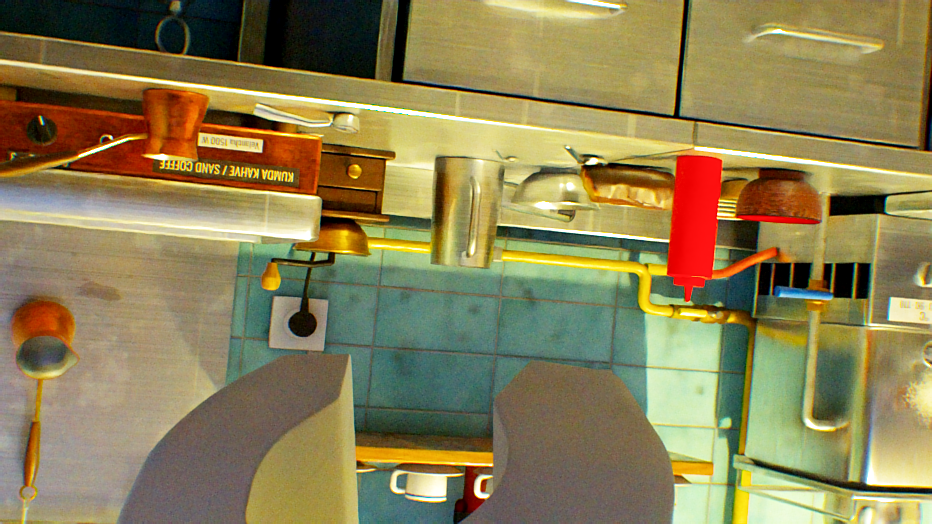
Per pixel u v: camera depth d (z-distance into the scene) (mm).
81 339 2154
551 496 207
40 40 1513
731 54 1777
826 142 1810
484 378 2357
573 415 235
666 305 2418
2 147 1664
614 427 231
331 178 2044
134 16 2184
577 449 221
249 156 1753
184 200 1721
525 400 241
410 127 1769
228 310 2223
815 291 2114
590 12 1718
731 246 2477
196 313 2207
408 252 2318
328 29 1898
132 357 2177
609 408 240
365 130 1840
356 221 2131
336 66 1837
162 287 2191
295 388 246
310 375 253
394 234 2310
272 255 2248
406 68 1647
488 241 2092
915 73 1861
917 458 2133
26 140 1672
